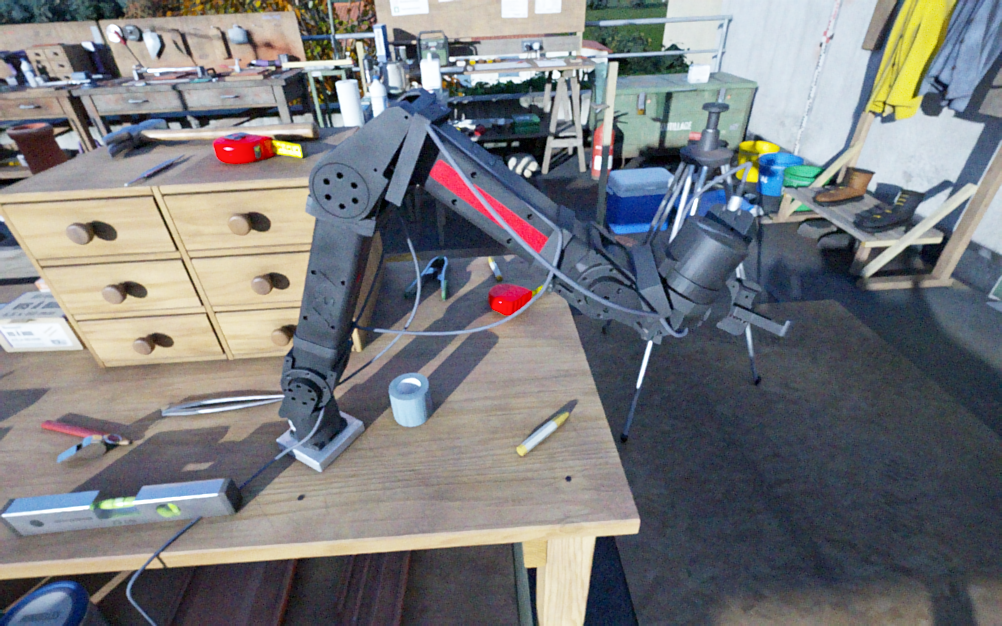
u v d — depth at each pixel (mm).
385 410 691
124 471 619
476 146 423
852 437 1656
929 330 2143
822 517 1417
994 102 2096
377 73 3752
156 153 780
